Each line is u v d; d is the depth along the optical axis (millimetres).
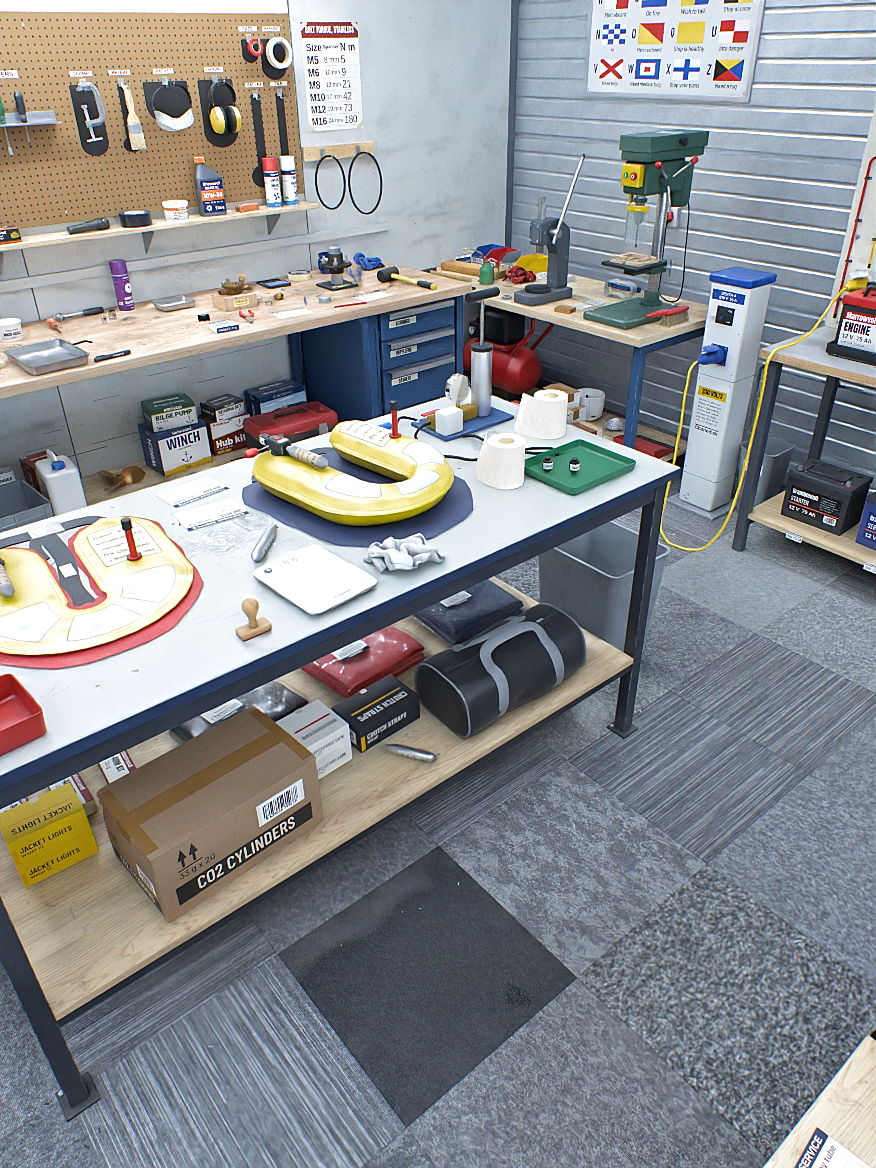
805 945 2019
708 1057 1800
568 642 2321
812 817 2351
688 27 3677
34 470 3480
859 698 2772
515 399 4607
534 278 4326
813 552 3564
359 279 3948
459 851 2269
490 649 2214
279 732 1941
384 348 3740
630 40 3906
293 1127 1695
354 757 2152
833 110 3357
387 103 4072
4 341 3207
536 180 4623
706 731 2649
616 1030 1852
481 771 2518
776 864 2218
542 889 2163
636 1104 1722
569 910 2110
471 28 4197
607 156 4224
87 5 3142
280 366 4281
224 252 3832
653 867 2216
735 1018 1871
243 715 1993
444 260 4669
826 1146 1152
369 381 3786
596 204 4376
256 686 1584
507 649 2260
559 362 4964
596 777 2490
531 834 2314
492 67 4365
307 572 1733
